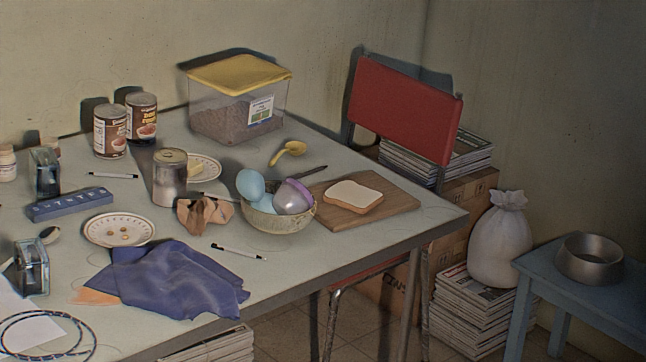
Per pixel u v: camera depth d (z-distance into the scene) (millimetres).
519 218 3319
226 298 2175
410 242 2487
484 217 3347
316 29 3289
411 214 2573
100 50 2793
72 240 2346
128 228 2399
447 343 3446
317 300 3600
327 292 3646
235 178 2653
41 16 2642
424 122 3066
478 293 3335
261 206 2426
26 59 2658
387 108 3150
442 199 2651
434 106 3035
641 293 3036
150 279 2198
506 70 3433
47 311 2109
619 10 3099
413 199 2604
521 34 3359
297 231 2460
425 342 3300
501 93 3469
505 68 3434
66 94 2774
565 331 3400
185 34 2959
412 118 3093
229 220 2476
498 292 3350
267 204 2424
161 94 2981
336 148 2843
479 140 3470
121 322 2106
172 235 2399
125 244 2340
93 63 2794
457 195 3375
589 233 3356
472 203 3451
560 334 3392
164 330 2096
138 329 2091
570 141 3325
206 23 2994
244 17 3079
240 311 2181
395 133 3142
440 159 3044
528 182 3477
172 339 2079
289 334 3423
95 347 2024
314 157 2787
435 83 3656
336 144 2863
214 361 2991
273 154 2782
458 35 3537
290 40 3233
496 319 3368
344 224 2475
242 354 3056
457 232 3454
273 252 2374
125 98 2904
